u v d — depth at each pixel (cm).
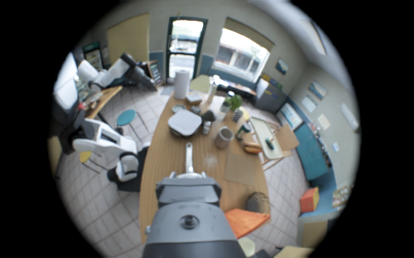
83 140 12.7
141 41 96.8
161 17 56.8
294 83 186.0
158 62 165.7
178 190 10.6
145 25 61.2
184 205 6.0
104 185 53.7
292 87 204.0
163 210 5.5
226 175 38.3
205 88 115.0
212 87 58.8
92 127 19.6
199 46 144.7
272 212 78.8
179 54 158.5
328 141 75.9
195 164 38.8
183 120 44.0
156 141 40.8
